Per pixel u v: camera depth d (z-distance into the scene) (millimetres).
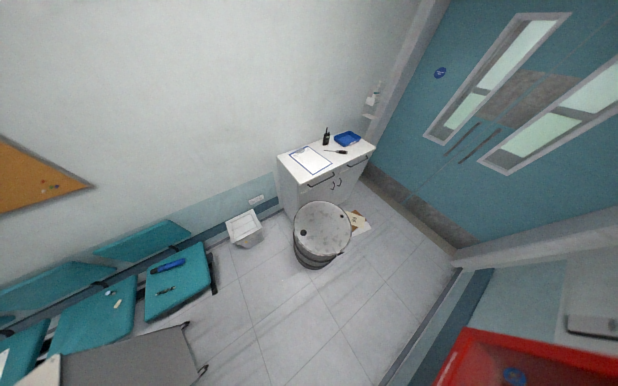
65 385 509
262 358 1082
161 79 565
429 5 920
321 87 1001
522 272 959
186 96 644
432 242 1686
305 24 699
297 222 1100
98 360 625
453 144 1285
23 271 741
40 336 853
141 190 808
